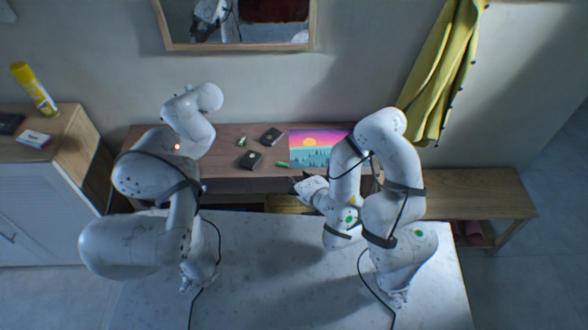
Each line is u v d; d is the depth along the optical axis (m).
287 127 1.455
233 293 1.061
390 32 1.185
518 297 1.827
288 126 1.459
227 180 1.322
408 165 0.792
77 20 1.109
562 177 2.328
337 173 0.911
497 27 1.186
